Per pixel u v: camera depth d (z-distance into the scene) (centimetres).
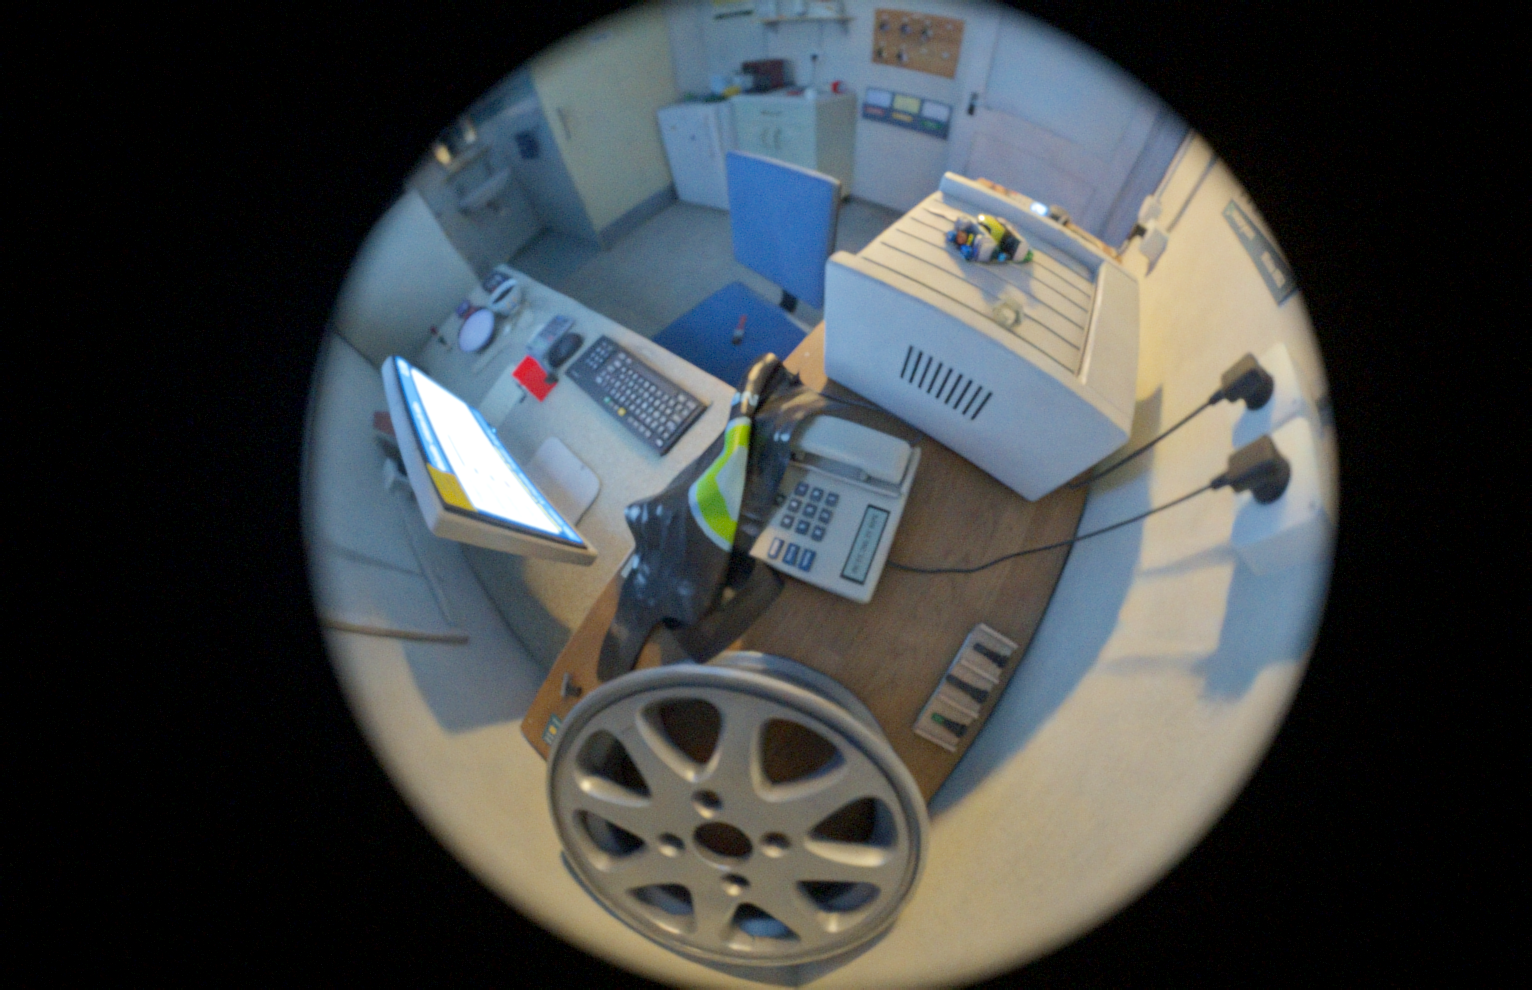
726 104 136.0
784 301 123.4
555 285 193.9
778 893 19.8
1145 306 50.5
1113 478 42.7
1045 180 122.8
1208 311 27.7
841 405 45.1
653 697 25.8
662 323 174.8
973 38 73.9
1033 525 45.5
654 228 210.0
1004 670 39.3
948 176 42.0
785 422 42.0
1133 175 88.6
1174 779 10.8
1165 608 21.9
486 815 17.8
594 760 26.2
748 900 19.3
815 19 91.1
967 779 32.5
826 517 41.5
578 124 113.5
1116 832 11.7
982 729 37.9
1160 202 47.6
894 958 14.1
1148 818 10.3
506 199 176.2
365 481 38.2
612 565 61.1
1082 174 105.8
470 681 34.7
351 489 32.1
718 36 113.0
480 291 93.4
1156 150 68.0
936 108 124.2
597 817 23.8
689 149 166.9
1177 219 39.1
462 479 30.8
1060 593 41.9
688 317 115.4
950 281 36.4
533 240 223.4
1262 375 12.6
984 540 44.9
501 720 33.9
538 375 68.1
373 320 57.5
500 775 25.0
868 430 41.4
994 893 15.2
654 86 127.2
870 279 32.3
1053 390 29.2
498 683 40.2
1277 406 11.8
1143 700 18.4
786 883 20.4
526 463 67.9
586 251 206.0
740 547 41.7
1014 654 40.0
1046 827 17.6
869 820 33.1
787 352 110.3
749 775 24.1
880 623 41.7
